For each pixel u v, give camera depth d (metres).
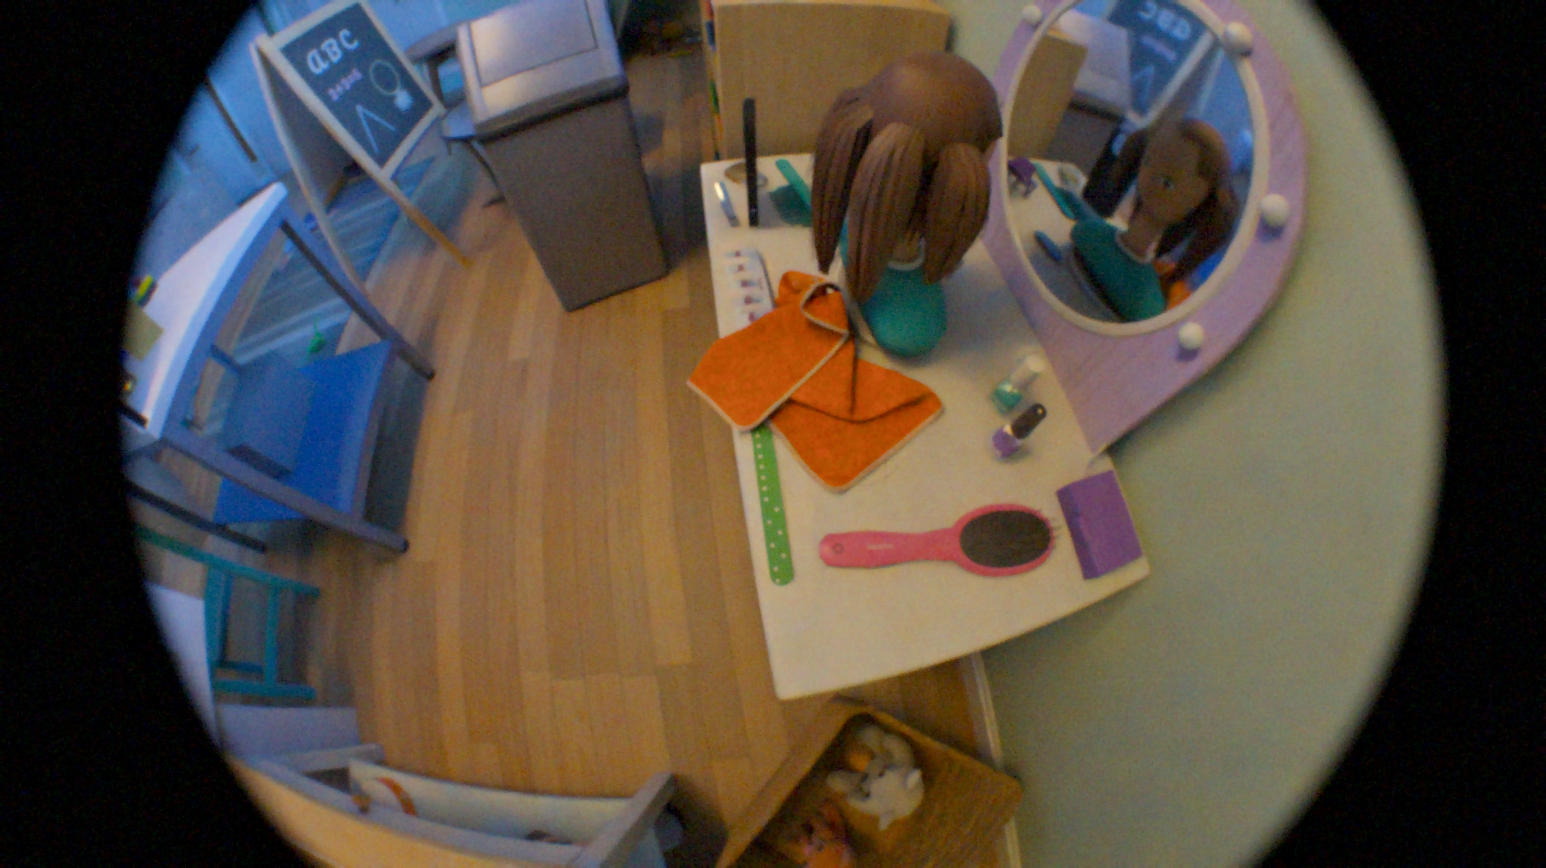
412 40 2.064
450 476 0.989
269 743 0.344
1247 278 0.190
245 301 1.385
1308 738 0.121
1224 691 0.227
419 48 1.395
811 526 0.357
